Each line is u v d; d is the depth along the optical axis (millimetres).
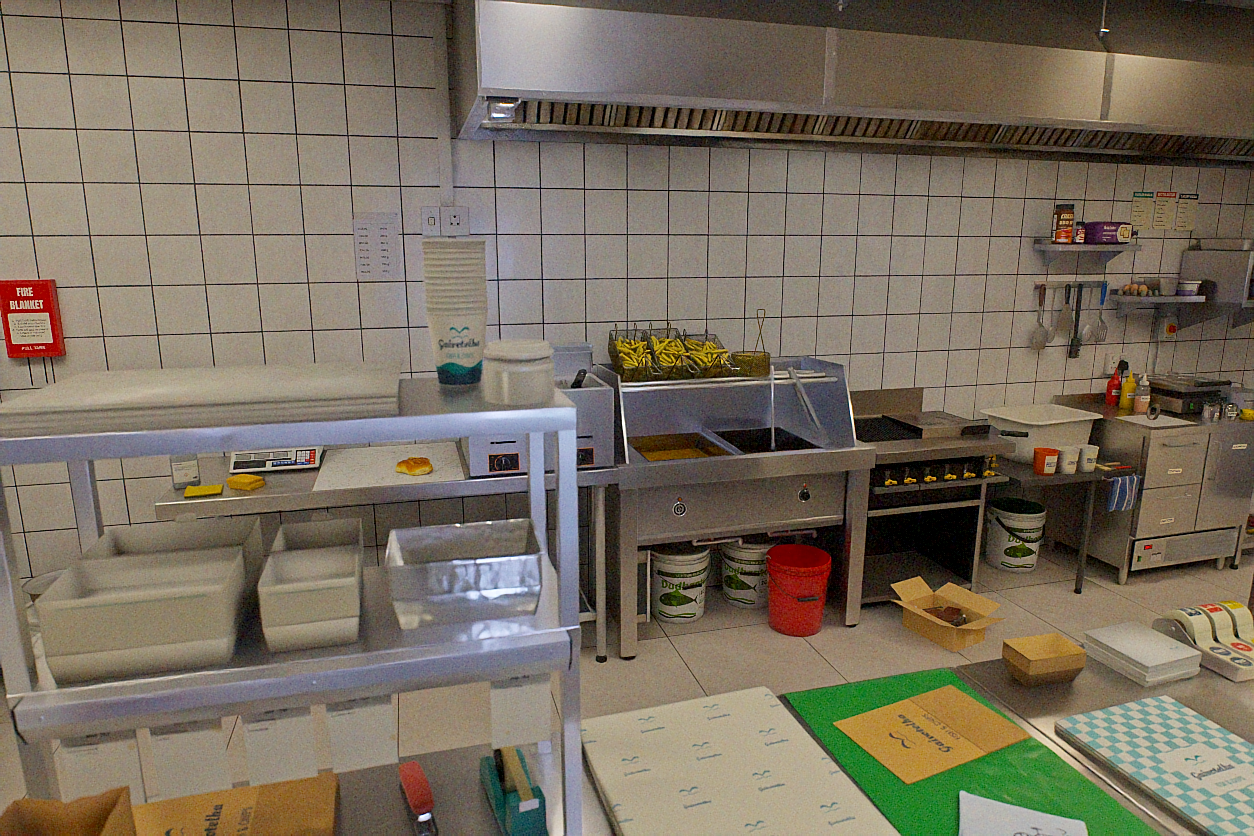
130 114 3036
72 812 812
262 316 3313
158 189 3114
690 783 1238
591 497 3783
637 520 3284
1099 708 1491
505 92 2399
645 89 2511
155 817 1144
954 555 4082
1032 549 4277
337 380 1007
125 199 3090
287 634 973
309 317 3363
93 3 2928
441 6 3222
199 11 3025
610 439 3156
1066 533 4452
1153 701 1486
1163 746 1351
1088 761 1336
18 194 2991
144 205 3113
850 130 3663
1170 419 4122
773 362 3944
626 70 2483
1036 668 1542
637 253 3686
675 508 3399
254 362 3342
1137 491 3931
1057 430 4063
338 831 1181
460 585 1035
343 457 3346
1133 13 3120
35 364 3124
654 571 3703
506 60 2383
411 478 3042
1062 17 2985
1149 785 1253
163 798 943
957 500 3939
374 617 1072
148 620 912
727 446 3603
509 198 3482
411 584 1020
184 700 902
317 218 3291
